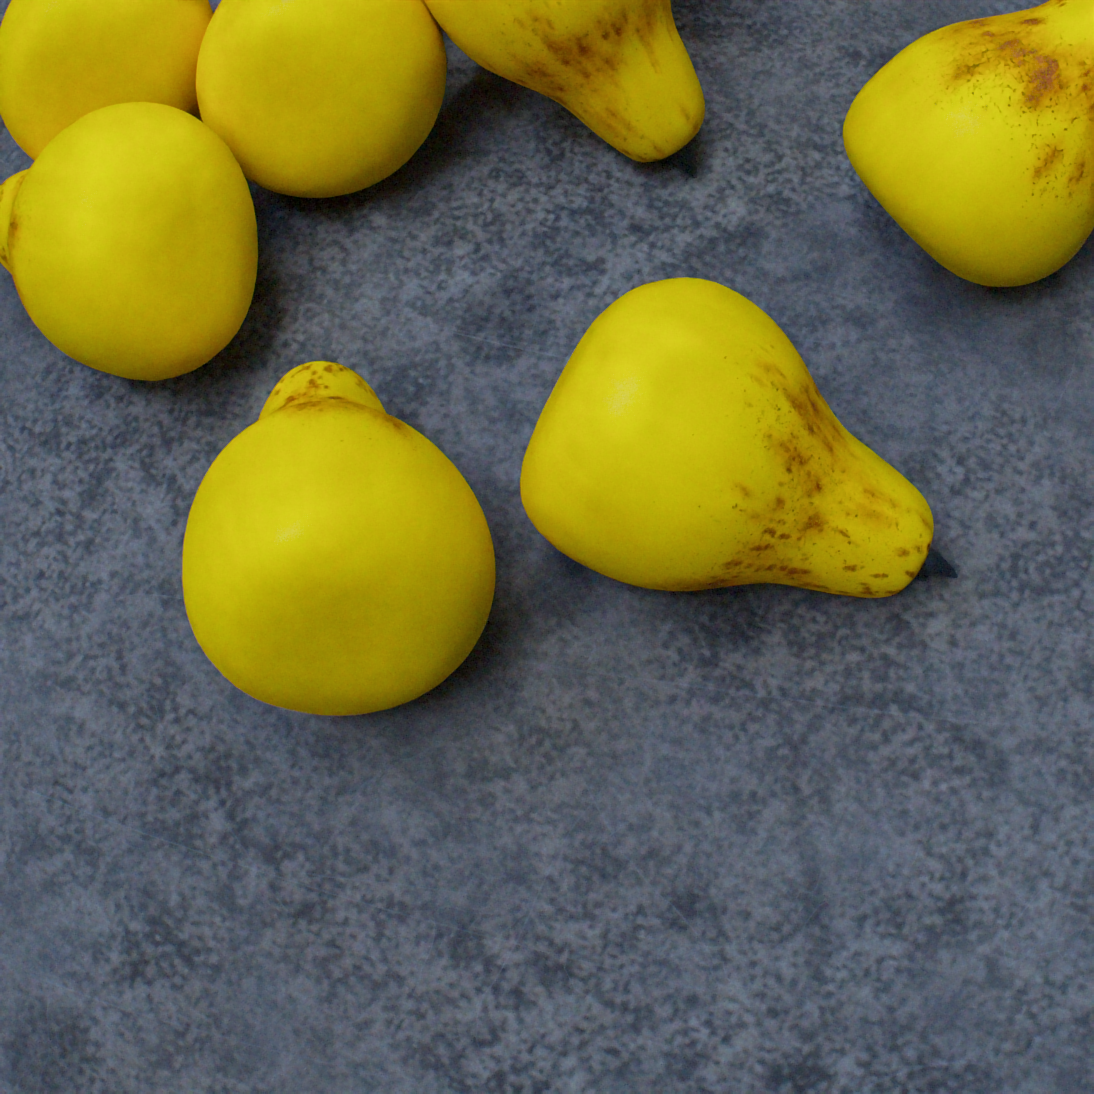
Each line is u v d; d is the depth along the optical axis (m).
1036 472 0.391
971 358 0.412
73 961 0.290
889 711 0.349
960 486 0.387
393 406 0.391
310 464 0.299
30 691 0.332
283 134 0.393
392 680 0.310
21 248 0.346
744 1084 0.291
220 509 0.296
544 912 0.313
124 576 0.354
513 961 0.306
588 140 0.451
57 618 0.345
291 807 0.323
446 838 0.322
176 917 0.302
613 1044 0.295
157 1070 0.277
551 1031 0.296
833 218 0.438
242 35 0.380
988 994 0.307
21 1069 0.270
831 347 0.411
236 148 0.395
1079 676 0.356
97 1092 0.271
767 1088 0.291
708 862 0.324
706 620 0.361
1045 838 0.331
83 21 0.381
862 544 0.341
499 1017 0.297
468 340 0.405
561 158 0.446
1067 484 0.389
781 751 0.341
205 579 0.292
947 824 0.332
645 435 0.314
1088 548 0.378
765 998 0.304
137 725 0.330
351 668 0.304
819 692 0.351
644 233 0.431
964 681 0.354
